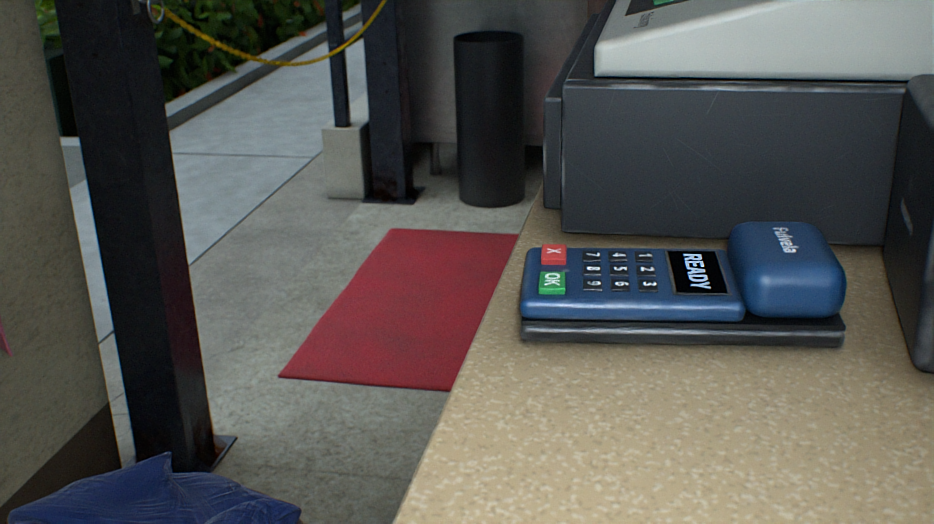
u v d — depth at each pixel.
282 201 3.118
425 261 2.620
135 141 1.546
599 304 0.526
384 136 3.017
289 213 3.016
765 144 0.624
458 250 2.685
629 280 0.548
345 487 1.733
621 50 0.634
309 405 1.988
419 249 2.700
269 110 4.195
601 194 0.658
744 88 0.614
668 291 0.533
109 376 2.122
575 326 0.533
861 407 0.473
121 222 1.606
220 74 4.678
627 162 0.646
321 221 2.944
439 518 0.406
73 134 3.816
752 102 0.616
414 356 2.145
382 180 3.072
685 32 0.622
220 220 2.990
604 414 0.474
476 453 0.448
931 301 0.473
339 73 2.982
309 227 2.901
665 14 0.665
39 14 3.882
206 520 0.794
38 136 1.518
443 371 2.081
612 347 0.535
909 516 0.398
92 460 1.705
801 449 0.443
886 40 0.601
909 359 0.513
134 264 1.631
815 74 0.617
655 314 0.524
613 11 0.743
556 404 0.484
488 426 0.468
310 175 3.351
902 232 0.540
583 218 0.666
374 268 2.589
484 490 0.422
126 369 1.714
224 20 4.909
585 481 0.426
